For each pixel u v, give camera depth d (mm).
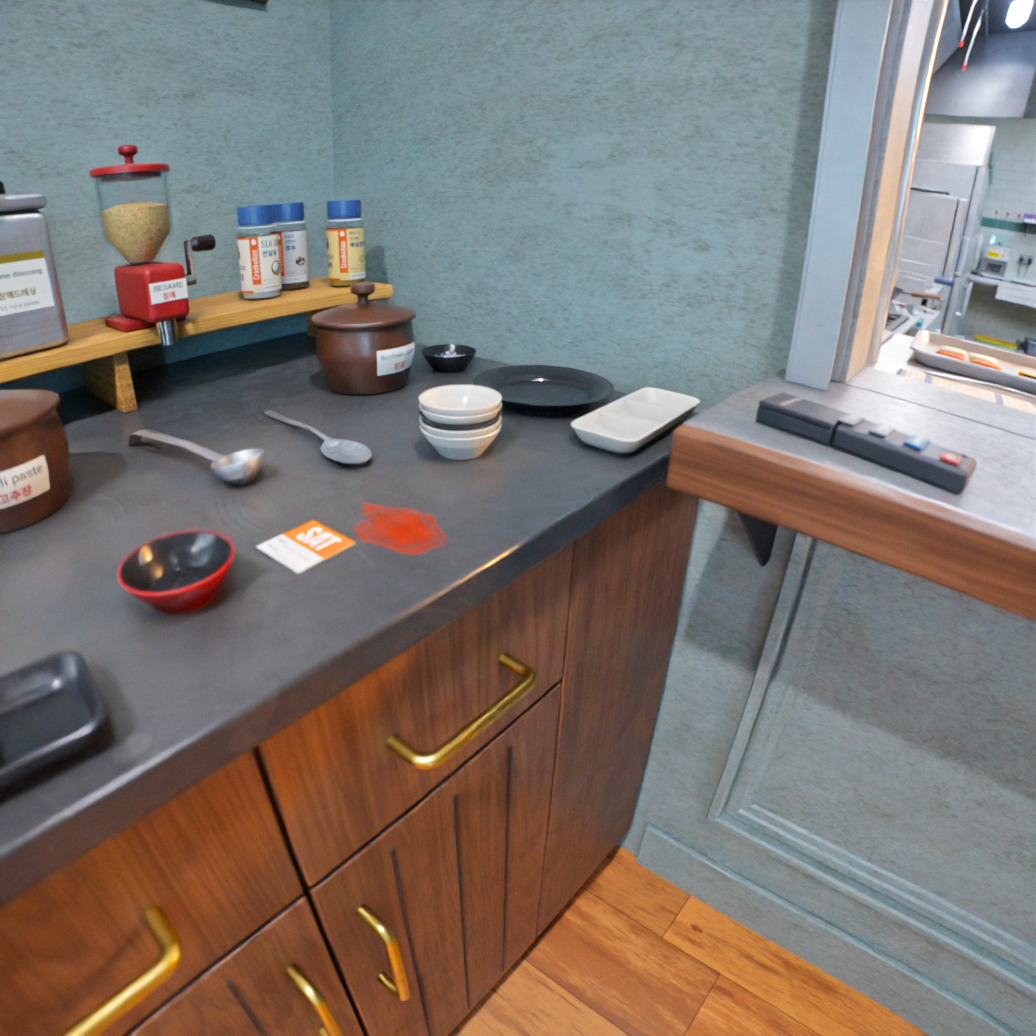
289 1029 445
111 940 283
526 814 673
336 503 495
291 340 1004
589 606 613
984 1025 744
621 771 906
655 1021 863
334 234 859
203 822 314
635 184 684
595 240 747
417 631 389
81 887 261
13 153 627
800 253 600
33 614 350
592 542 572
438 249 912
